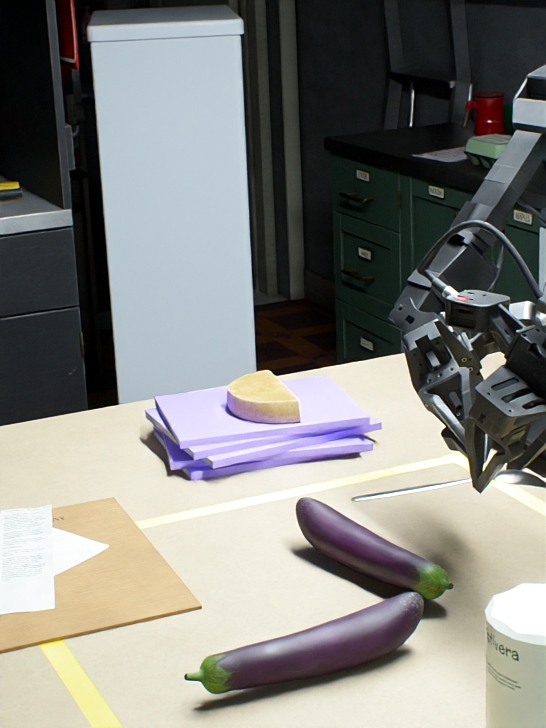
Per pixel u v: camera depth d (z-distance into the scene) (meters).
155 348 3.436
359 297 4.182
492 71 4.320
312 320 5.452
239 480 1.673
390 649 1.247
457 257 1.507
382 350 4.123
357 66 5.075
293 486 1.649
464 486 1.628
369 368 2.056
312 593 1.391
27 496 1.653
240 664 1.194
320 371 2.052
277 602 1.376
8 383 2.978
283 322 5.443
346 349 4.333
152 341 3.431
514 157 1.537
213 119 3.290
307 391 1.826
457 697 1.199
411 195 3.816
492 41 4.294
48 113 2.920
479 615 1.334
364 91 5.059
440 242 1.306
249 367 3.473
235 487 1.653
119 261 3.366
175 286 3.397
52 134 2.919
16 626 1.342
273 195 5.727
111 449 1.787
